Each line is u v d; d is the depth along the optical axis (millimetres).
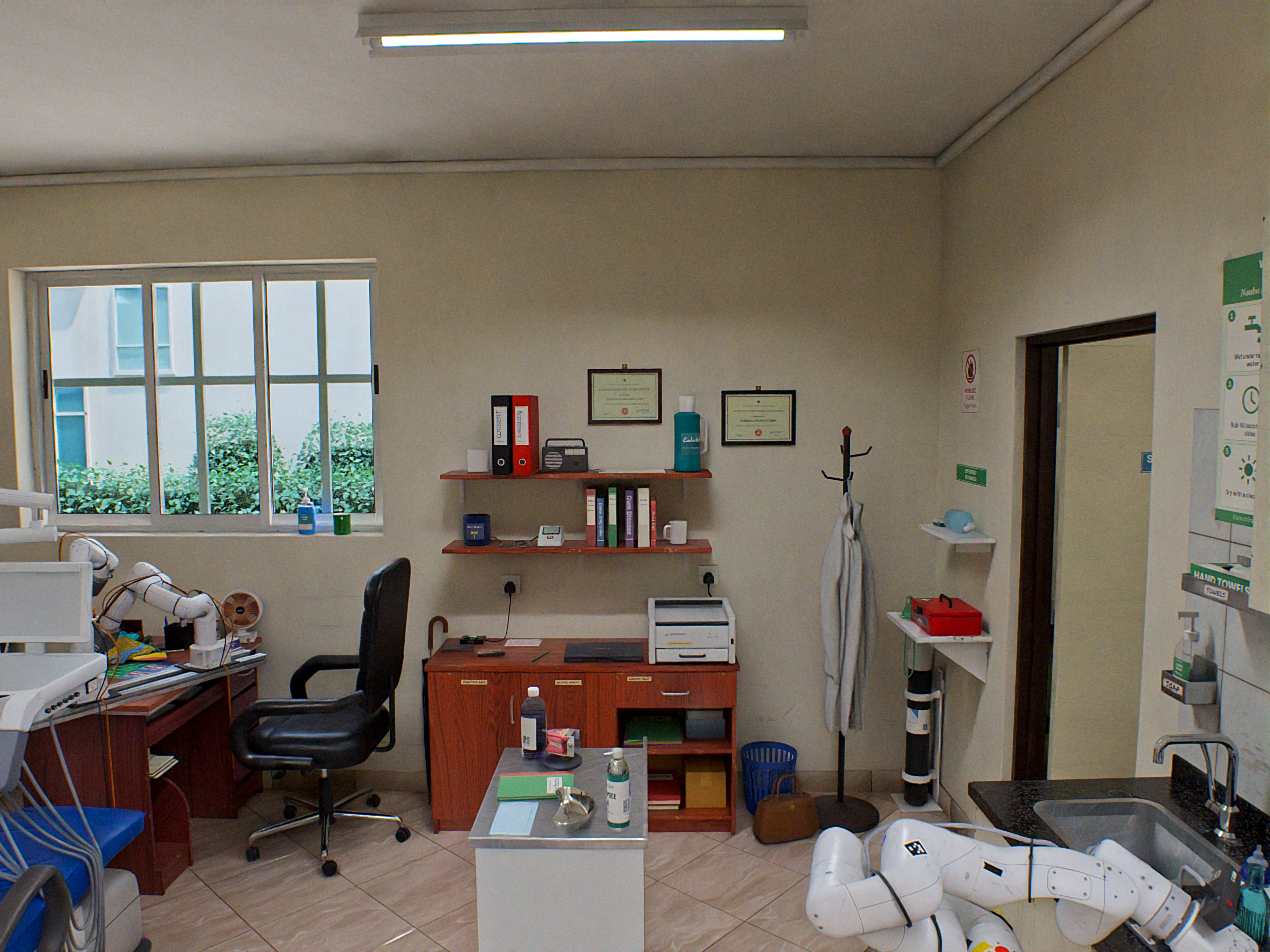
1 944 1986
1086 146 2587
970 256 3566
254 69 2766
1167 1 2139
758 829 3604
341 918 3076
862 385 3968
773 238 3923
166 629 3845
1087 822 2025
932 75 2873
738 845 3607
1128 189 2360
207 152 3669
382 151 3724
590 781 2374
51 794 3170
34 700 2301
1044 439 3128
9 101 2957
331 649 4098
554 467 3875
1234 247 1920
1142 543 3134
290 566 4071
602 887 2074
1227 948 1142
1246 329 1875
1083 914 1169
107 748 3152
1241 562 1897
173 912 3087
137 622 4085
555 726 3650
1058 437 3972
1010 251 3166
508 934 2087
